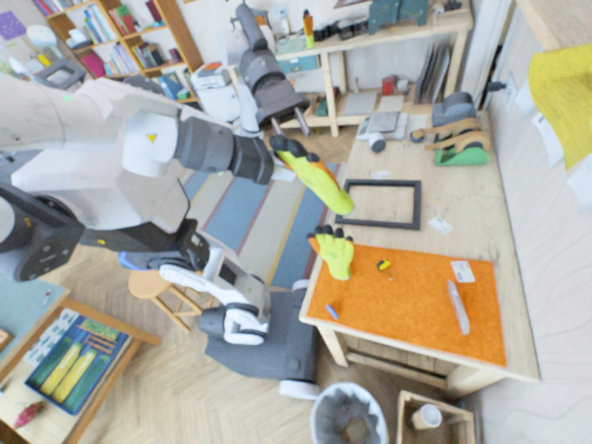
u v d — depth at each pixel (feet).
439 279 2.566
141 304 6.416
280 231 6.821
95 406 4.514
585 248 1.642
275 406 4.349
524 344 2.084
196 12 9.193
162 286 4.072
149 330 5.884
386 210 3.297
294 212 7.146
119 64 10.912
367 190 3.604
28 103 0.777
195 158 1.352
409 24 6.467
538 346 2.030
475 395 3.264
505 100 3.293
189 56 9.887
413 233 2.987
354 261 2.925
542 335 1.994
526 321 2.180
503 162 3.206
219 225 7.550
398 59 8.359
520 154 2.747
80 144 0.966
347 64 8.956
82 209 1.543
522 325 2.169
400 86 8.507
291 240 6.536
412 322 2.375
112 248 2.103
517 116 2.937
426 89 7.731
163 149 1.291
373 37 6.496
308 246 6.287
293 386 3.899
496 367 2.034
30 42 10.038
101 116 0.991
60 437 4.240
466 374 2.758
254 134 2.454
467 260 2.620
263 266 6.229
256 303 3.320
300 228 6.720
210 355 4.610
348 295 2.687
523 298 2.294
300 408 4.246
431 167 3.589
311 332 4.370
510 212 2.834
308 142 9.265
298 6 8.099
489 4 5.152
